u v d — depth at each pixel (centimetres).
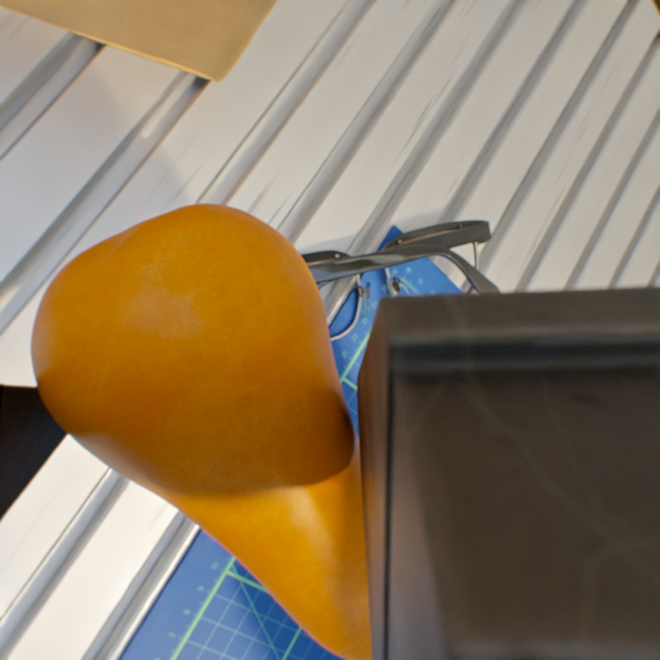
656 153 33.8
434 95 25.0
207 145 19.9
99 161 18.1
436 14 26.3
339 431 10.6
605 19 30.7
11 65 16.8
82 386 8.7
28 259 17.4
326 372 10.7
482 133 26.6
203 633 20.3
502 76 27.1
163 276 8.6
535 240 28.8
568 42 29.3
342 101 22.6
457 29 25.5
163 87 19.0
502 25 28.5
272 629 21.7
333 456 10.2
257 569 10.2
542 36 28.3
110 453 9.3
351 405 23.2
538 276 29.1
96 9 16.4
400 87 24.1
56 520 18.0
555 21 28.7
